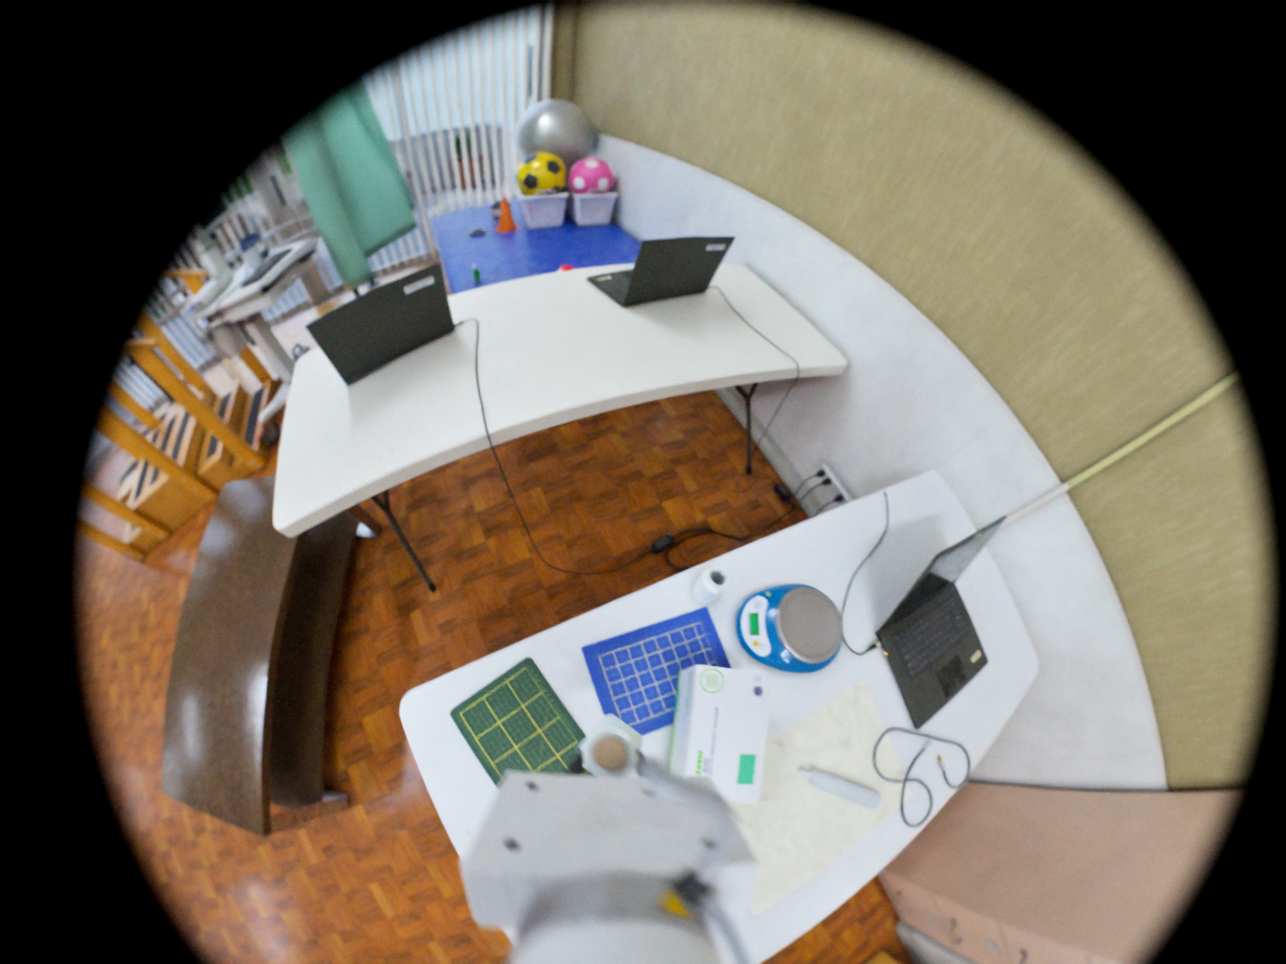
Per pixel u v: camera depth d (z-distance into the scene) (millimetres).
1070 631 741
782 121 636
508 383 746
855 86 394
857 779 603
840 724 633
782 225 954
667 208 1338
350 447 618
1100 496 558
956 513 911
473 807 473
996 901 648
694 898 102
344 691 1047
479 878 109
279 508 538
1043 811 809
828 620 643
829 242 861
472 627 1239
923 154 442
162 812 544
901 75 290
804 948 1040
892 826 582
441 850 955
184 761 462
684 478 1622
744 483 1679
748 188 946
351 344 565
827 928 1082
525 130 1073
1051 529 719
